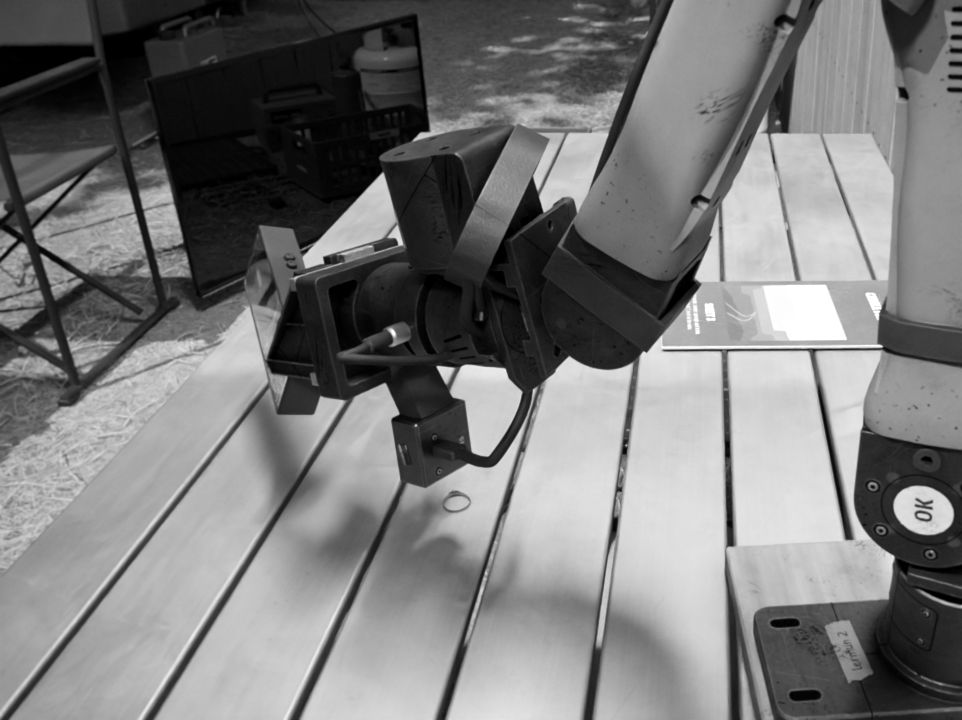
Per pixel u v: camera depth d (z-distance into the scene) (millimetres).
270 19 6506
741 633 530
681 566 594
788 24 381
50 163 2225
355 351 496
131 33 4300
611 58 5158
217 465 698
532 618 556
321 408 765
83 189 3430
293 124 2638
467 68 5014
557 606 565
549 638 542
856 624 512
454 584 583
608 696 505
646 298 457
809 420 737
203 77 2358
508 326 504
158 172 3588
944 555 440
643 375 802
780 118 3913
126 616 564
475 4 6870
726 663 524
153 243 2955
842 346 831
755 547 583
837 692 472
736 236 1071
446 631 549
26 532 1735
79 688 516
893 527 445
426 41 5758
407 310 522
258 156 2553
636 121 416
